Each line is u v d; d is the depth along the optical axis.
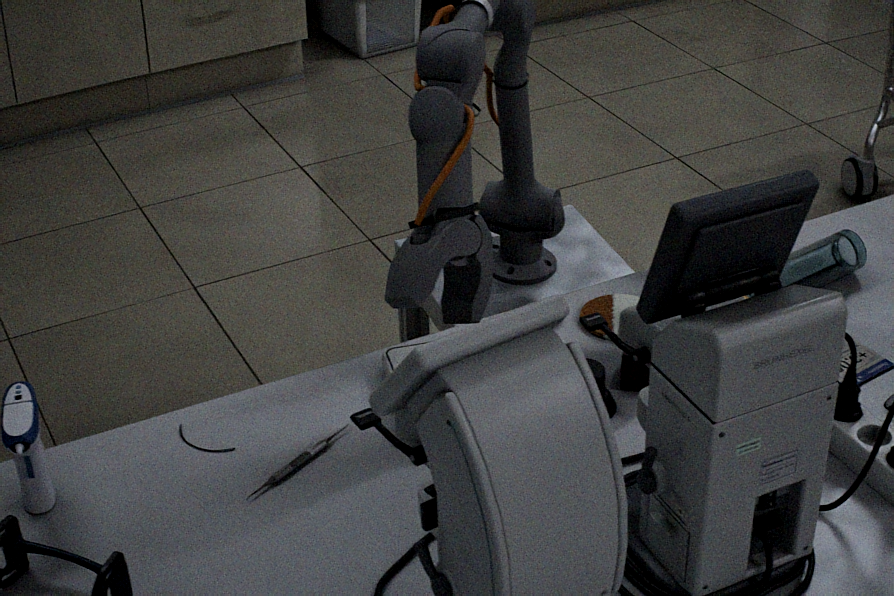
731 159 3.955
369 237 3.642
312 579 1.505
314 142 4.108
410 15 4.695
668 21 4.825
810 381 1.345
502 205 2.141
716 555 1.411
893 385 1.762
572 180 3.871
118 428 1.733
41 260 3.595
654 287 1.344
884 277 1.976
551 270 2.193
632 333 1.456
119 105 4.261
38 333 3.312
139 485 1.641
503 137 2.059
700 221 1.280
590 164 3.947
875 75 4.428
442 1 5.028
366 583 1.498
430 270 1.680
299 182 3.904
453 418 1.200
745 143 4.036
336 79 4.478
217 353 3.224
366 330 3.287
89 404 3.072
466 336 1.225
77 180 3.959
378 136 4.128
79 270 3.547
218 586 1.498
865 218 2.117
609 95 4.326
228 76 4.382
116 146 4.131
